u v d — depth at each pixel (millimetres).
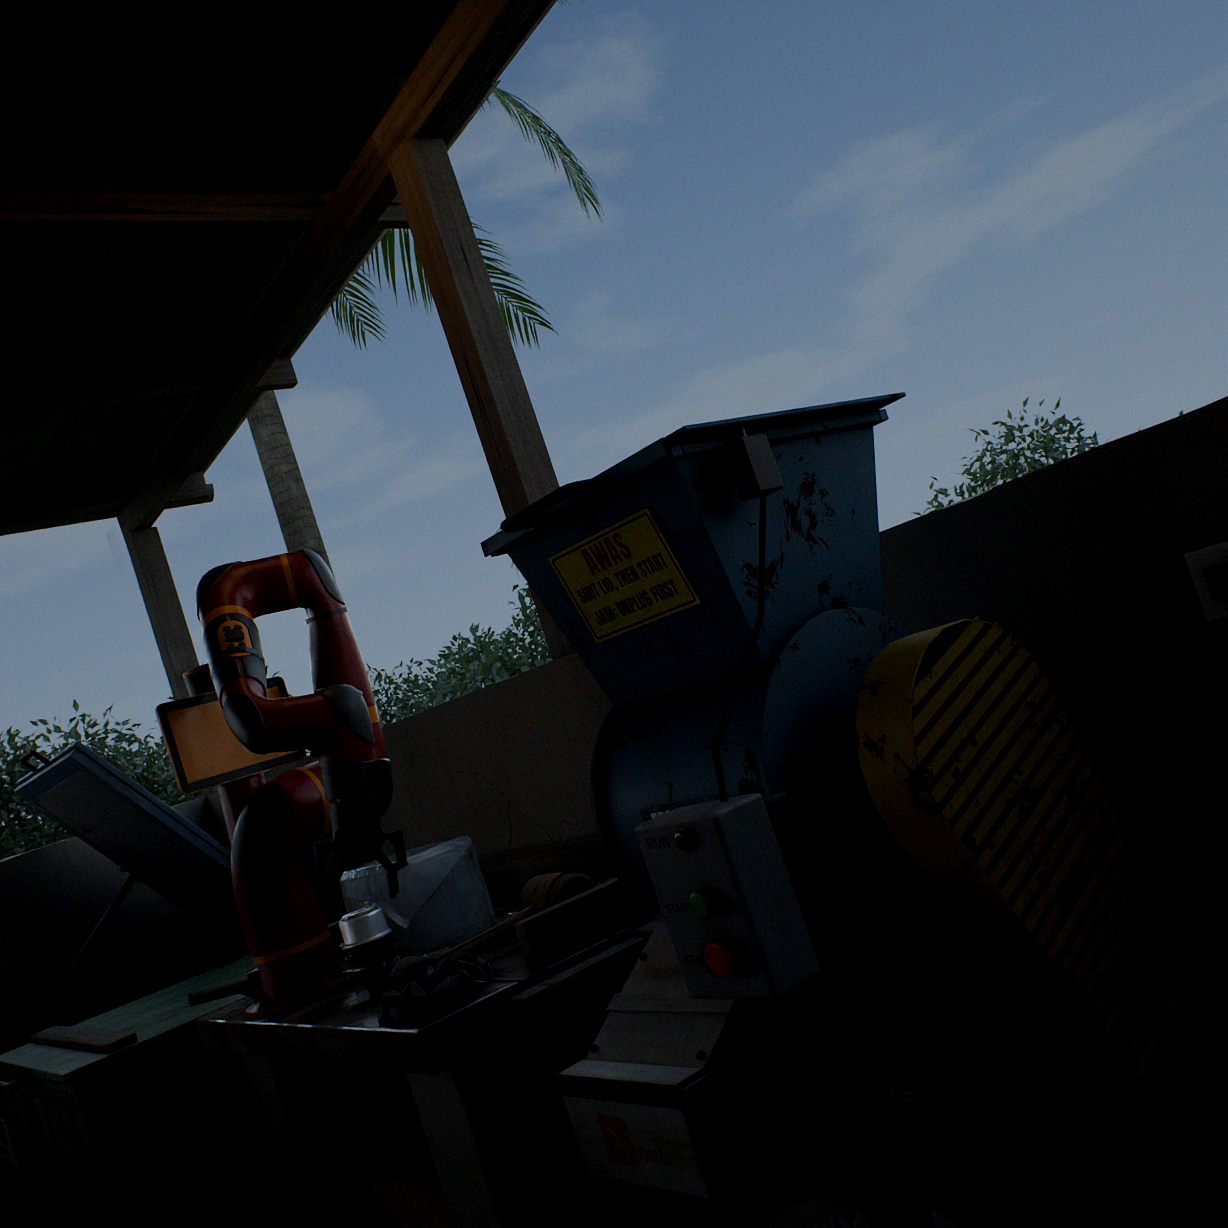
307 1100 2191
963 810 1265
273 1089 2183
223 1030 2172
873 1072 1091
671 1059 1235
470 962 1776
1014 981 1262
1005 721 1310
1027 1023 1471
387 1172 2018
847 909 1277
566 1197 1685
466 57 2303
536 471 2444
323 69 2513
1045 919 1221
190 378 3540
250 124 2602
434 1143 1722
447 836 2892
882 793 1208
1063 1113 1465
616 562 1404
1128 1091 1269
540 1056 1470
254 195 2778
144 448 4099
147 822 3230
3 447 3685
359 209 2696
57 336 3168
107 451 3994
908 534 1714
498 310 2490
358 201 2692
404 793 3011
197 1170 2334
